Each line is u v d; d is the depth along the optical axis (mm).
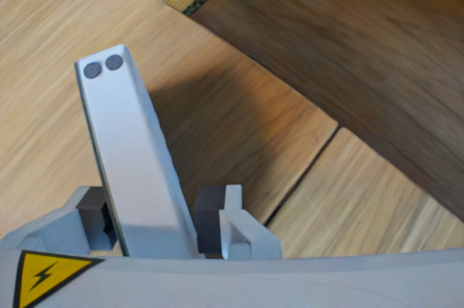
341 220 167
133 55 193
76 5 205
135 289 66
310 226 166
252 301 63
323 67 1014
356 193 171
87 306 62
